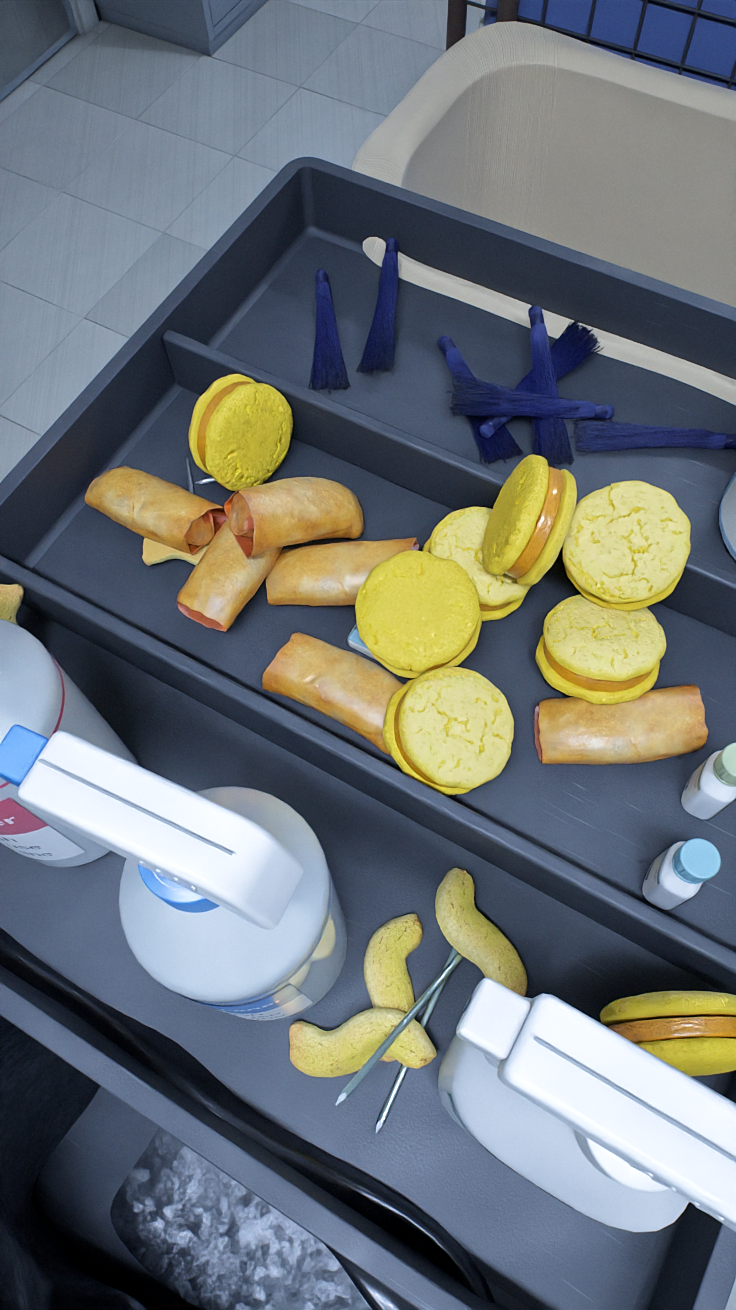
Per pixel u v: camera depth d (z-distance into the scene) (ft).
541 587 1.961
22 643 1.300
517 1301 1.408
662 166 2.821
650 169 2.848
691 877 1.478
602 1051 0.716
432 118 2.622
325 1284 3.351
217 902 0.893
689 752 1.766
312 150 7.155
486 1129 1.058
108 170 7.132
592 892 1.512
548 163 3.009
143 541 2.048
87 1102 3.626
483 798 1.761
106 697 1.882
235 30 7.853
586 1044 0.718
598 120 2.806
